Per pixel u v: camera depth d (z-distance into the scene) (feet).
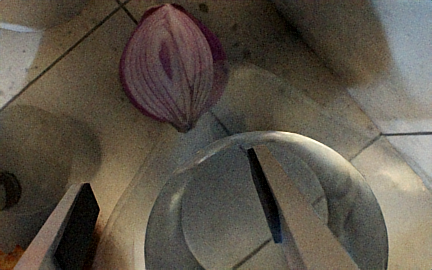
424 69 0.557
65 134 0.933
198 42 0.746
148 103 0.760
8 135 0.937
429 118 0.650
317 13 0.738
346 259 0.212
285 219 0.259
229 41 0.923
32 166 0.935
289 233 0.253
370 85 0.767
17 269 0.262
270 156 0.353
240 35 0.922
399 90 0.674
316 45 0.865
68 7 0.869
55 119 0.934
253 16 0.921
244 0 0.922
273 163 0.339
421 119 0.679
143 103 0.753
